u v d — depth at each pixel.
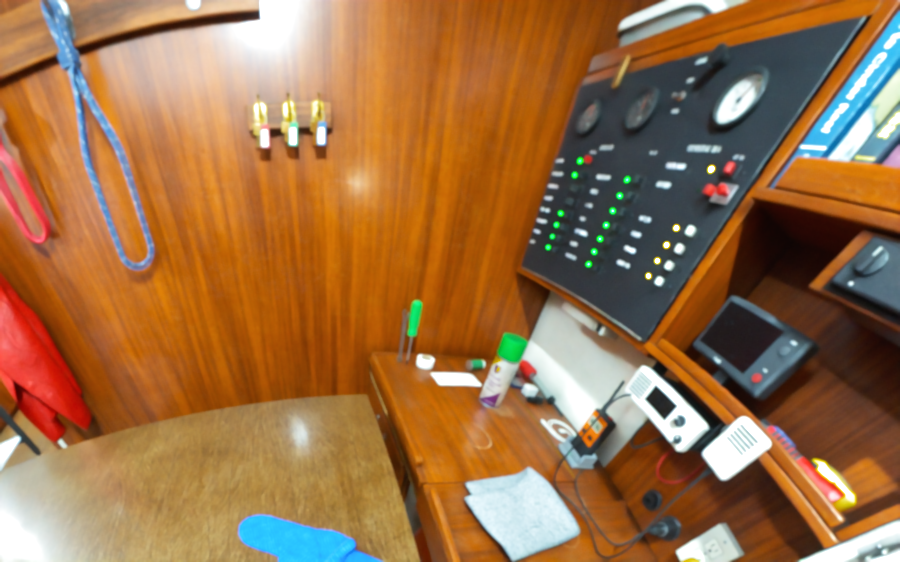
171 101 0.203
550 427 0.679
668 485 0.434
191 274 0.542
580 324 0.556
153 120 0.223
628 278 0.289
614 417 0.550
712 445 0.230
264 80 0.202
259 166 0.346
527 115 0.231
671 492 0.430
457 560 0.461
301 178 0.381
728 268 0.157
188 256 0.499
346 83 0.216
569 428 0.684
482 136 0.285
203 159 0.311
